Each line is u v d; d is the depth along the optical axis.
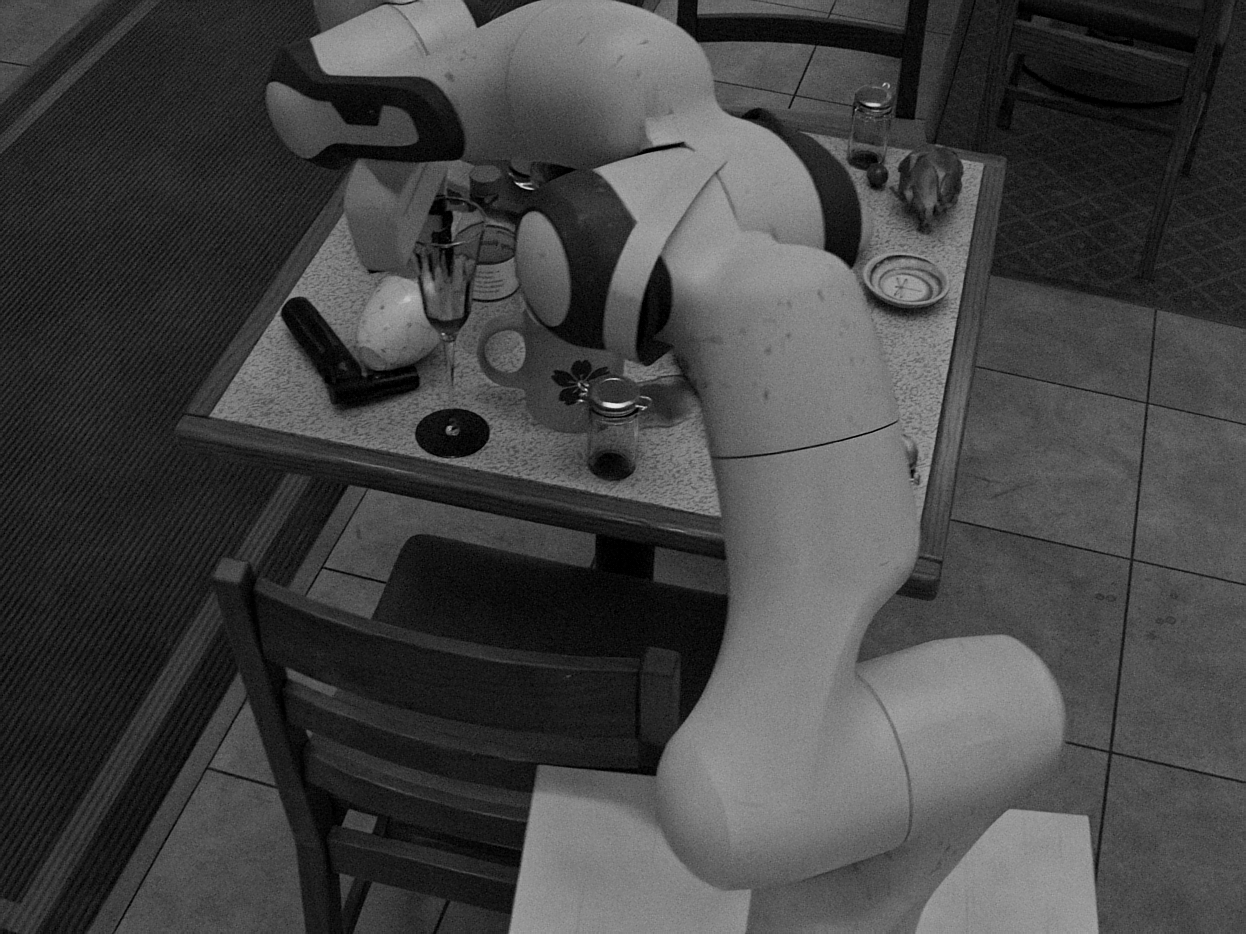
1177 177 3.116
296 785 1.637
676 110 1.038
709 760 0.961
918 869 1.043
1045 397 2.992
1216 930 2.211
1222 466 2.883
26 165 3.386
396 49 1.279
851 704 0.969
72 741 2.351
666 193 0.991
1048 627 2.596
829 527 0.951
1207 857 2.296
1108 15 3.041
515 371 1.738
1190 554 2.724
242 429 1.707
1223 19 3.053
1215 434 2.943
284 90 1.267
